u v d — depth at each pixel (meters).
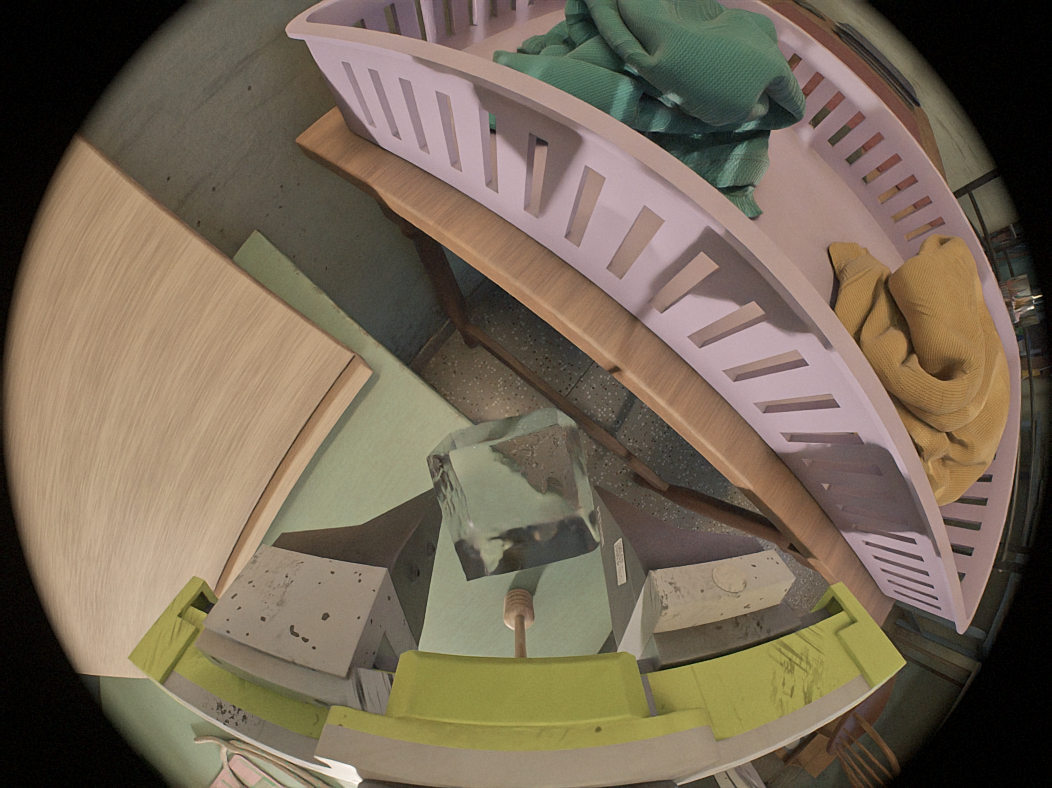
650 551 0.075
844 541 0.185
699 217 0.093
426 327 0.811
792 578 0.056
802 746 0.762
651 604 0.062
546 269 0.187
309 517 0.206
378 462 0.212
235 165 0.170
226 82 0.108
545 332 1.002
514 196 0.155
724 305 0.120
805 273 0.193
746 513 0.460
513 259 0.186
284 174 0.222
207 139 0.131
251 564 0.057
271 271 0.218
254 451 0.171
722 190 0.183
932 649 0.660
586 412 0.990
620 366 0.186
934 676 0.537
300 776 0.174
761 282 0.095
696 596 0.057
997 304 0.116
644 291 0.155
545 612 0.210
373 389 0.216
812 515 0.185
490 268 0.190
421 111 0.126
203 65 0.082
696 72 0.102
